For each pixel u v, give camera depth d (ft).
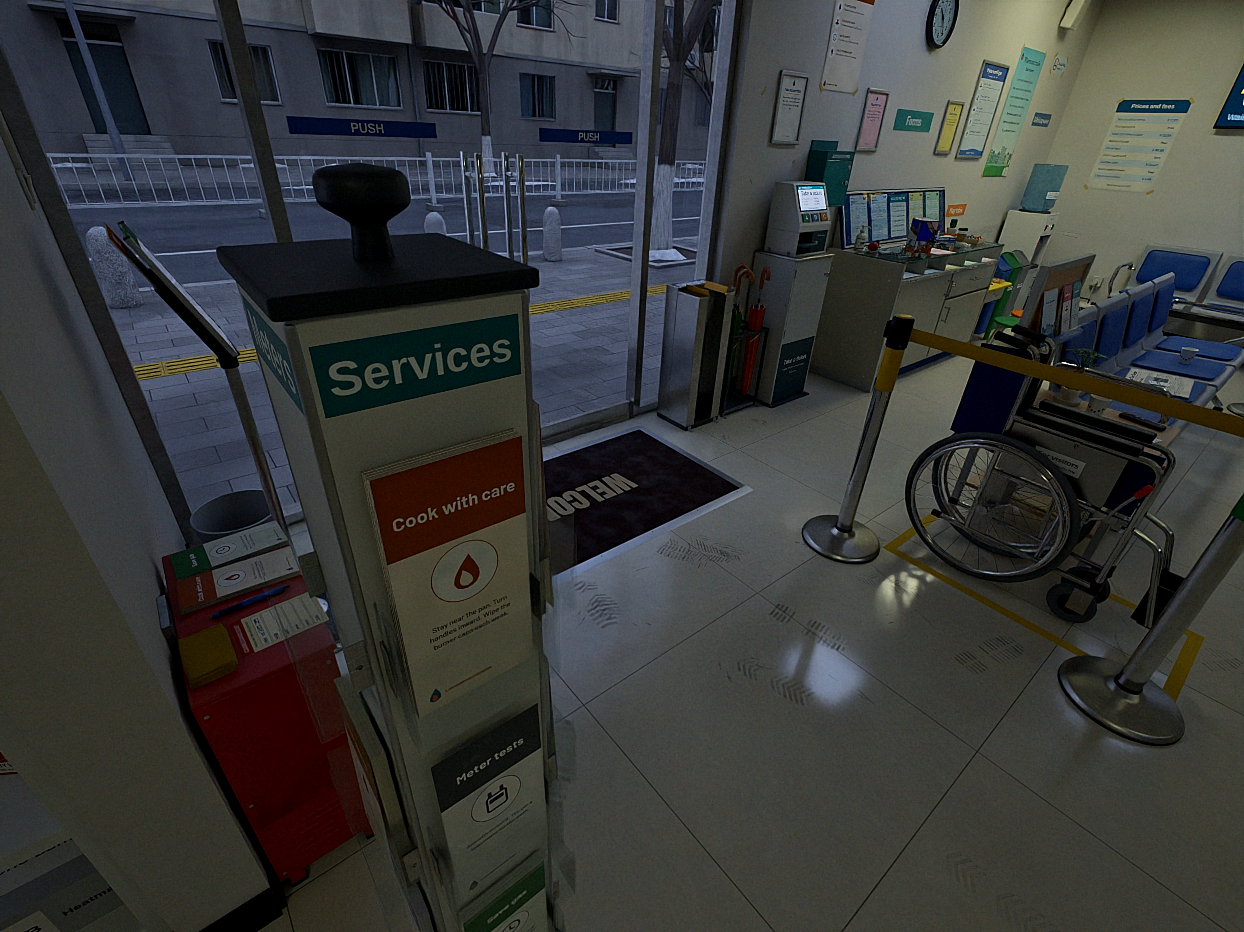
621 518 8.283
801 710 5.656
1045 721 5.669
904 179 13.535
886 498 9.090
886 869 4.453
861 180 12.484
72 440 2.930
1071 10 14.814
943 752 5.332
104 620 2.594
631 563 7.458
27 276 3.340
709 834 4.618
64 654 2.550
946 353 15.270
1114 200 17.269
